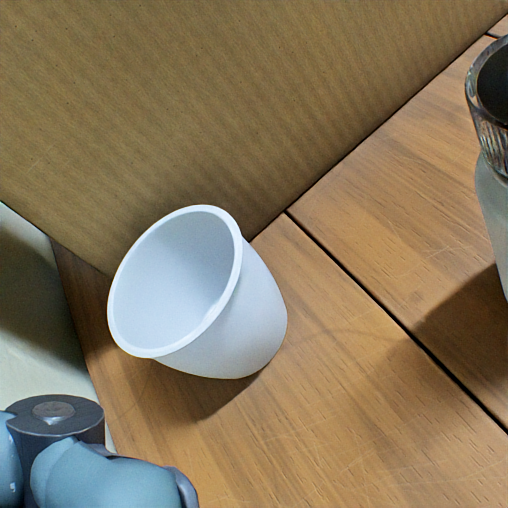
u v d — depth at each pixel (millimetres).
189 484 65
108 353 303
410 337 210
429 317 209
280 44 226
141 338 233
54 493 61
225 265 265
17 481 66
